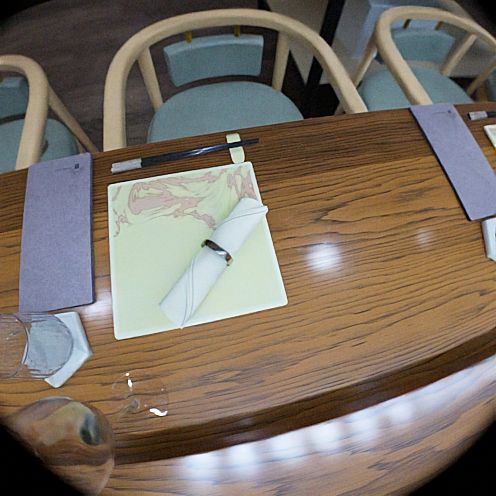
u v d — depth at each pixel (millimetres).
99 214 390
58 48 1628
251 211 348
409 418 266
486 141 475
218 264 323
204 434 293
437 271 376
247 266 357
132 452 281
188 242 366
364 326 345
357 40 1224
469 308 357
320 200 411
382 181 429
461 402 271
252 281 350
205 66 828
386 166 440
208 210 385
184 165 426
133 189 393
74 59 1584
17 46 1652
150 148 435
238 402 308
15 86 693
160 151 434
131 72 1541
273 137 452
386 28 730
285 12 1446
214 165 428
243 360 326
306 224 396
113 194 389
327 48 676
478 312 355
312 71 1132
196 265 318
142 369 317
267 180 421
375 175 432
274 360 327
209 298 340
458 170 437
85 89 1484
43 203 386
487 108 511
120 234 367
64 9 1816
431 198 421
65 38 1669
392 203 414
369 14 1100
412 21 1154
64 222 376
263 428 286
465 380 281
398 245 389
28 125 553
